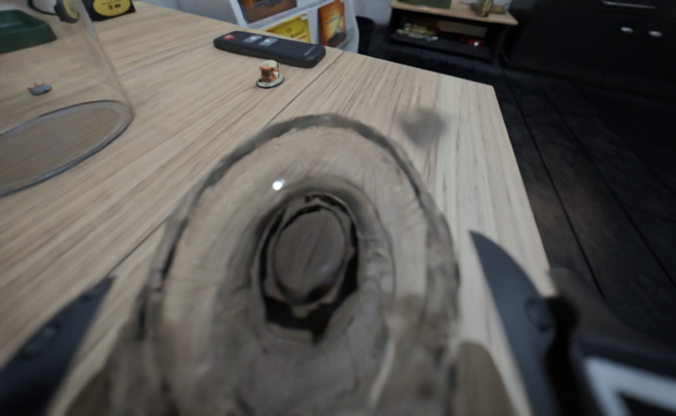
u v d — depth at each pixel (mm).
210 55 270
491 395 69
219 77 227
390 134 166
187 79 222
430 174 137
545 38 1191
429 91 218
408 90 219
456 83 233
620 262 515
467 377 72
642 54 1051
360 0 1947
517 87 1178
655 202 646
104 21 366
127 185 124
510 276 52
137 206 115
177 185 125
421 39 1611
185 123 168
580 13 1090
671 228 585
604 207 628
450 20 1751
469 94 216
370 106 194
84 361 72
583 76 1184
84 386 68
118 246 99
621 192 670
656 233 573
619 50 1081
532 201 635
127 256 98
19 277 89
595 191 670
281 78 225
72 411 64
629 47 1061
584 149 815
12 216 108
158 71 233
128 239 102
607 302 455
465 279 94
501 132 172
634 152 812
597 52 1120
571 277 53
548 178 703
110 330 78
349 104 196
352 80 231
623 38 1058
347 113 185
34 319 80
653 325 428
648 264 514
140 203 116
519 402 68
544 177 706
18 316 80
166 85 211
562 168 738
